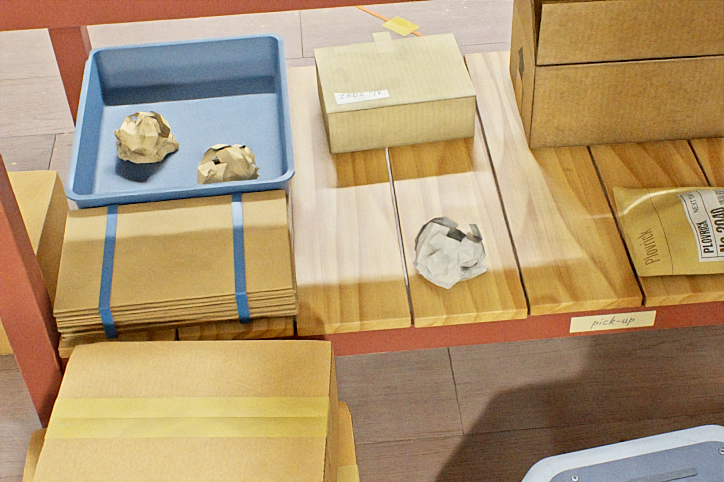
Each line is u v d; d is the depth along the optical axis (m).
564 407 1.519
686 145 1.474
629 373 1.559
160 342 1.138
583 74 1.400
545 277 1.299
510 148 1.483
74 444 1.045
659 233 1.316
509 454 1.464
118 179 1.460
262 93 1.594
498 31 2.231
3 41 2.270
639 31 1.356
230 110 1.566
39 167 1.957
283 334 1.263
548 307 1.269
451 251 1.268
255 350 1.124
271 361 1.113
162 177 1.459
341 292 1.293
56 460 1.033
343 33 2.247
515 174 1.442
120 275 1.257
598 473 1.129
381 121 1.462
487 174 1.444
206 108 1.572
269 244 1.286
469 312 1.262
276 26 2.276
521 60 1.495
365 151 1.490
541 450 1.467
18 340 1.224
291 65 2.168
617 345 1.599
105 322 1.233
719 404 1.514
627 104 1.435
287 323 1.260
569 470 1.133
